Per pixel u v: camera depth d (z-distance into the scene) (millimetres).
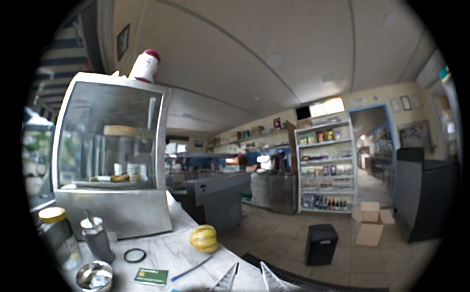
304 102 2287
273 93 1987
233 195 1738
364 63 816
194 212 1367
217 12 548
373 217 787
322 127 1905
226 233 1568
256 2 467
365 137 4550
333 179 1926
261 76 1513
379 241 497
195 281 141
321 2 337
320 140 1965
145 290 72
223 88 1777
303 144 2216
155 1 280
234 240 1376
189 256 226
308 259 725
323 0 311
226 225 1498
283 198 2101
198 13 525
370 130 3713
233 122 3537
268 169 2576
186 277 147
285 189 2092
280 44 923
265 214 2215
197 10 493
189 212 1443
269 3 467
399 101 834
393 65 532
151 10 341
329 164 2019
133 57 701
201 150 4933
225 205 1555
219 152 4857
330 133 1747
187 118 2856
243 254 1064
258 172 2790
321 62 1083
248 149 3472
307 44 857
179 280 133
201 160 4863
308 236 916
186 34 716
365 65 840
